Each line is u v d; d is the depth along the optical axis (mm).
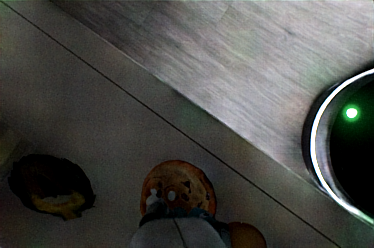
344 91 732
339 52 942
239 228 297
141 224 158
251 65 1000
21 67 367
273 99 987
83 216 350
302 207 302
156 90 338
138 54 1085
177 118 328
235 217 313
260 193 309
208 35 1030
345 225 298
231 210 314
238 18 1008
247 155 317
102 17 1114
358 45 931
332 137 729
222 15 1019
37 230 365
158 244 129
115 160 341
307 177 966
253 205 310
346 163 723
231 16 1013
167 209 202
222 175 317
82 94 350
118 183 340
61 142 355
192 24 1042
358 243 293
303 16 963
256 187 309
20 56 367
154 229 141
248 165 313
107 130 343
